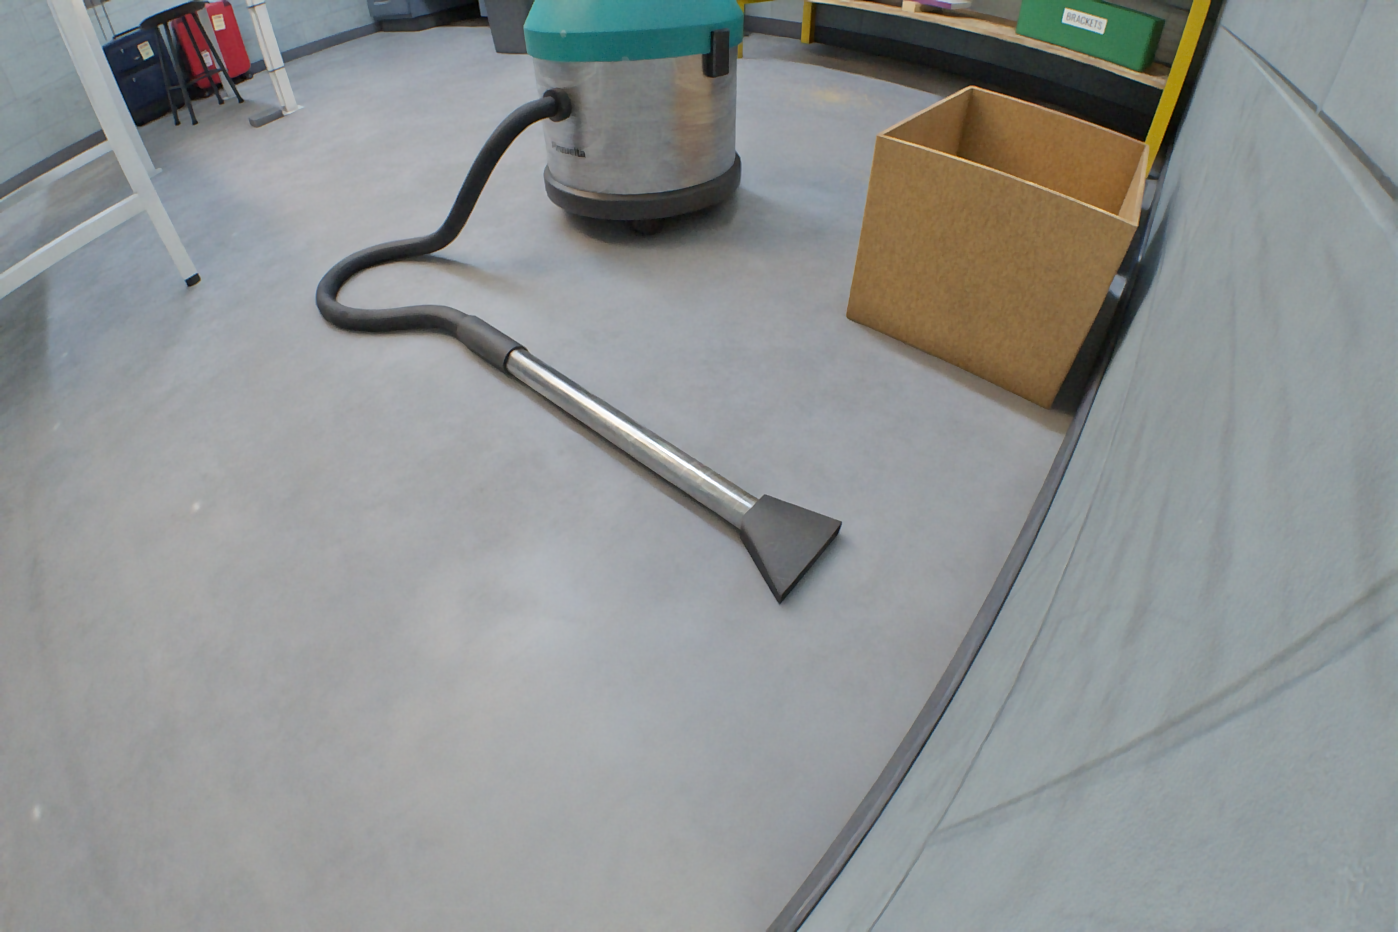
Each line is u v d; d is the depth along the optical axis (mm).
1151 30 1094
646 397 692
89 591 500
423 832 380
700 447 639
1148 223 919
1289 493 86
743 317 796
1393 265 70
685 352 746
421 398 699
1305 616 64
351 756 415
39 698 408
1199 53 1314
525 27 747
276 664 464
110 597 497
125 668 445
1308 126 145
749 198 1056
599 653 485
